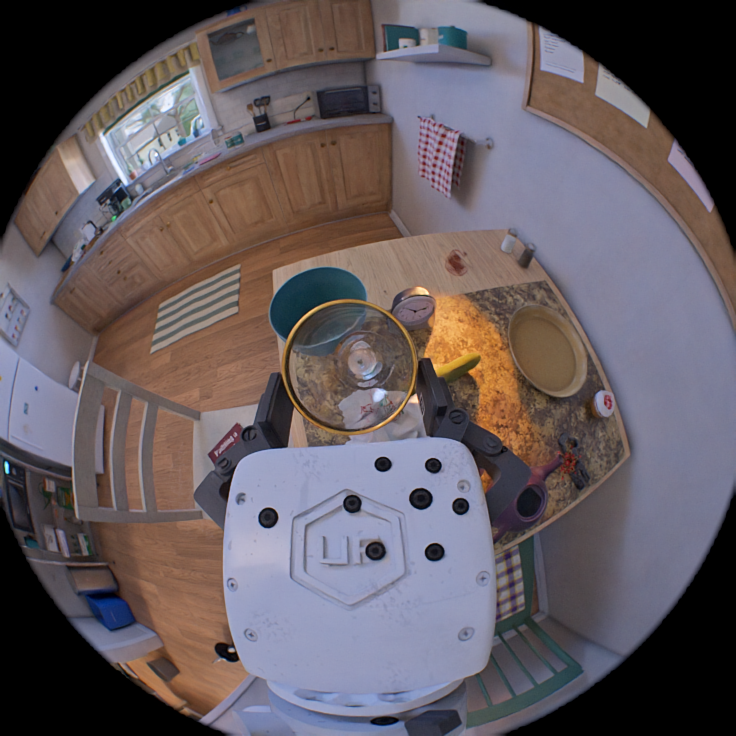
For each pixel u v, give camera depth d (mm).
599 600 303
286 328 482
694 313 132
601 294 418
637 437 350
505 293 562
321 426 144
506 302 550
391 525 70
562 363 471
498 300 553
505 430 435
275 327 434
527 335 504
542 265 610
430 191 1109
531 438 422
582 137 202
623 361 392
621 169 170
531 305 510
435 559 59
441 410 121
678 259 137
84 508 225
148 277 1538
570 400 442
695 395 151
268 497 79
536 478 310
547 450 408
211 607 791
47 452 517
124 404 468
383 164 1396
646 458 308
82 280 1061
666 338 235
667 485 208
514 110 334
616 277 348
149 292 1729
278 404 137
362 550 64
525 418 439
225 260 1804
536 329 509
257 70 550
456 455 87
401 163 1267
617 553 328
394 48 354
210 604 801
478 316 537
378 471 84
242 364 1387
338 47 511
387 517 72
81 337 1419
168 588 803
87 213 850
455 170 747
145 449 519
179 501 1070
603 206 290
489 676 346
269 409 127
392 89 799
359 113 1129
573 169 311
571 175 330
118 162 719
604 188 255
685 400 185
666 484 213
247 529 70
